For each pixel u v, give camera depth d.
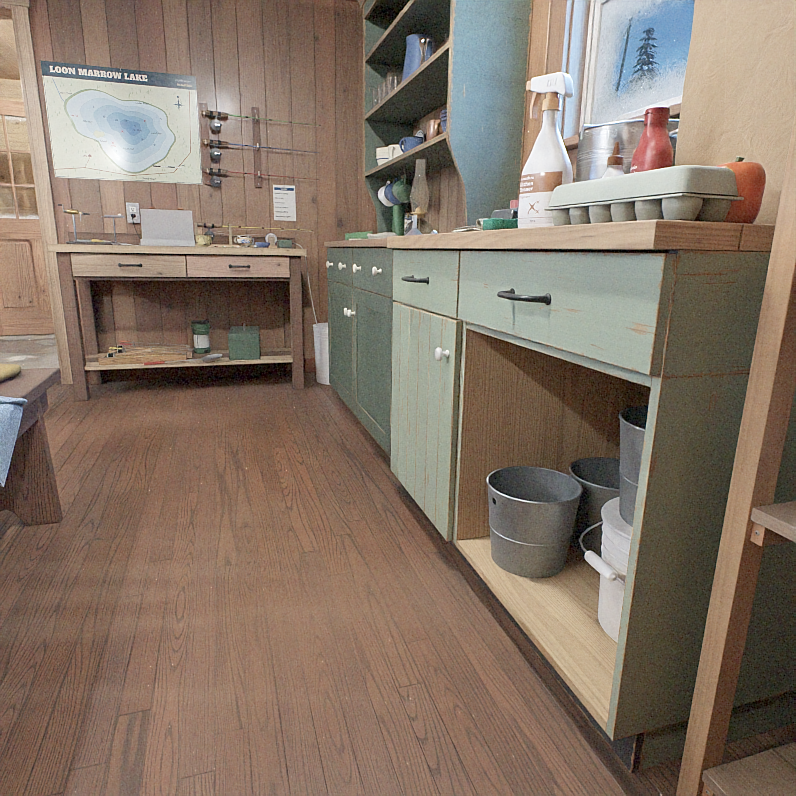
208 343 3.598
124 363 3.208
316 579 1.491
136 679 1.135
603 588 1.138
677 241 0.715
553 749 0.992
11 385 1.603
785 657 0.992
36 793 0.895
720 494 0.846
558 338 0.955
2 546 1.624
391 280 1.994
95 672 1.151
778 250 0.689
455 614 1.357
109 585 1.447
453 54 1.878
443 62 2.058
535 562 1.312
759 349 0.721
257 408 3.073
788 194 0.673
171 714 1.052
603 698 0.972
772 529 0.722
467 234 1.225
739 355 0.791
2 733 1.004
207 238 3.134
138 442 2.506
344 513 1.867
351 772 0.941
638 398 1.513
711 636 0.822
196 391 3.412
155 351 3.412
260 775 0.933
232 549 1.631
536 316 1.018
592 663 1.055
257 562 1.566
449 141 1.944
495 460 1.471
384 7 2.882
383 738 1.011
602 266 0.835
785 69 0.845
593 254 0.853
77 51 3.157
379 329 2.214
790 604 0.960
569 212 0.941
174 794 0.898
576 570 1.364
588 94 1.768
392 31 2.499
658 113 0.959
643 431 0.998
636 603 0.849
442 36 2.546
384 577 1.506
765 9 0.869
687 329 0.753
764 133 0.882
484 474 1.471
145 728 1.020
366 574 1.518
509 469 1.462
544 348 1.032
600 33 1.713
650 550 0.831
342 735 1.013
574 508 1.303
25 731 1.009
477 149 1.980
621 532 1.052
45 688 1.107
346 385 2.876
